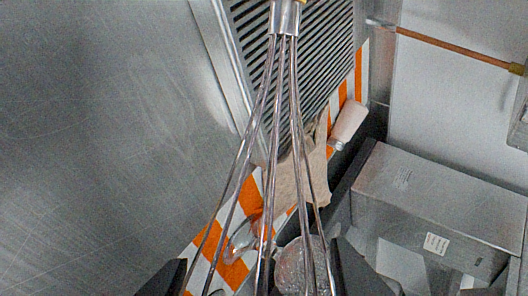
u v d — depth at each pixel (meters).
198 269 0.450
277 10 0.143
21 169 0.233
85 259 0.298
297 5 0.148
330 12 0.501
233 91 0.376
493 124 0.880
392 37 0.779
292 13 0.145
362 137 0.986
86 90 0.254
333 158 0.809
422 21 0.753
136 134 0.303
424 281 1.748
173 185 0.362
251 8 0.342
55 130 0.244
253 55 0.363
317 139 0.530
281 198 0.572
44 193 0.251
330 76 0.569
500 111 0.845
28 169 0.237
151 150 0.323
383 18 0.753
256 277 0.165
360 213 0.931
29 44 0.215
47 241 0.264
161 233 0.369
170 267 0.121
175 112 0.334
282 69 0.142
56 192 0.258
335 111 0.725
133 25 0.270
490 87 0.807
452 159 1.028
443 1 0.705
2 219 0.232
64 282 0.287
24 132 0.228
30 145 0.233
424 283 1.766
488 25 0.706
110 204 0.302
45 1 0.216
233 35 0.325
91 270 0.307
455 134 0.952
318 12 0.462
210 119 0.382
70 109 0.248
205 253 0.453
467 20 0.715
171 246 0.390
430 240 0.895
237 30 0.333
